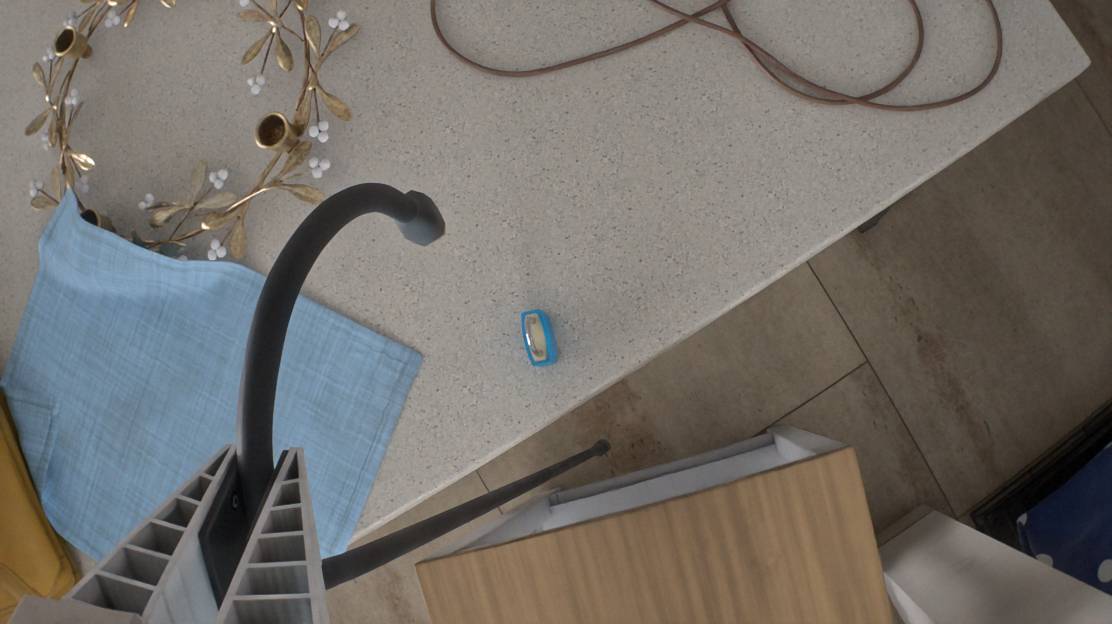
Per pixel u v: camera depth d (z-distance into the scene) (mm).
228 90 695
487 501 392
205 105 697
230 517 177
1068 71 587
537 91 651
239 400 179
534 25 656
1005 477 1271
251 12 669
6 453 660
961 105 600
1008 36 598
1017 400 1278
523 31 657
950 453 1290
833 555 694
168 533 161
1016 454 1271
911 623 1096
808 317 1345
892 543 1200
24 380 706
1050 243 1288
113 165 709
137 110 709
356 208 216
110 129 713
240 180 685
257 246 677
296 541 162
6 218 727
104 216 671
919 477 1295
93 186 710
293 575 153
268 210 678
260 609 144
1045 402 1269
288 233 673
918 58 605
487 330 642
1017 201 1303
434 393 644
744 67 629
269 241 675
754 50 628
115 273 664
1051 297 1282
